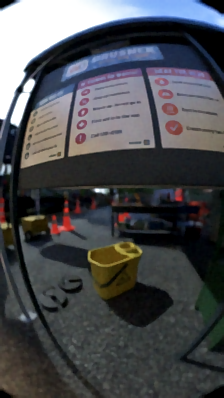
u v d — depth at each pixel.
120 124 0.294
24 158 0.417
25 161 0.415
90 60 0.317
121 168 0.299
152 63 0.243
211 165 0.227
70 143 0.343
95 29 0.216
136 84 0.270
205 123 0.220
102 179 0.315
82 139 0.329
